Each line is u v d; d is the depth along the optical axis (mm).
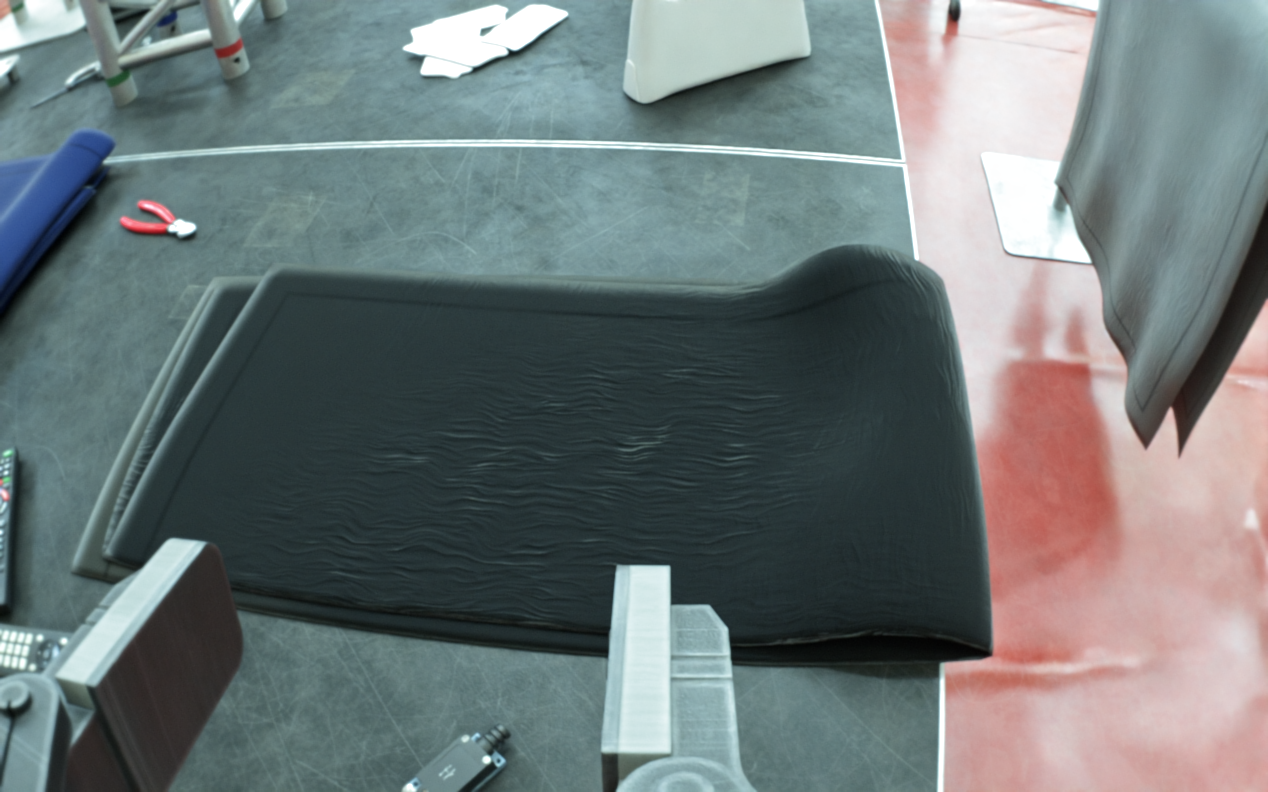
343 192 1029
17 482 741
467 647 627
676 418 753
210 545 112
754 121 1080
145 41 1401
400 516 698
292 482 724
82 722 78
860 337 765
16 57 1481
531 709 592
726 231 933
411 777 556
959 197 1952
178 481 725
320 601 649
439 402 778
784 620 609
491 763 544
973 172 2019
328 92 1216
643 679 89
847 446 692
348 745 572
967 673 1194
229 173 1089
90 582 663
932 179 2001
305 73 1271
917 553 600
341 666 616
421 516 698
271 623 641
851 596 595
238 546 681
